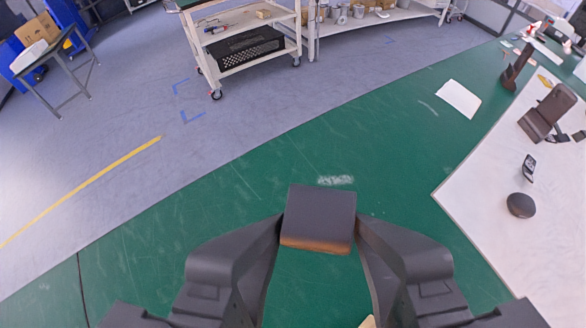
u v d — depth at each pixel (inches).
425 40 89.30
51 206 44.78
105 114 66.18
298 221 4.60
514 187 12.65
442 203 12.40
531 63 24.66
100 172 51.44
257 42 60.51
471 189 12.81
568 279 8.32
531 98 18.99
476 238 10.96
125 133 59.58
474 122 16.34
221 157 53.03
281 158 14.57
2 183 49.46
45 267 34.70
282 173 13.95
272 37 62.02
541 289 8.47
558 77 23.47
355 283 10.26
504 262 9.89
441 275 2.38
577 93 21.31
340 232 4.46
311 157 14.56
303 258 11.09
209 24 56.73
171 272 10.51
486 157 14.22
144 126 60.69
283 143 15.24
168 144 56.04
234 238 3.54
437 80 19.55
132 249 11.09
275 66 74.08
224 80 70.82
